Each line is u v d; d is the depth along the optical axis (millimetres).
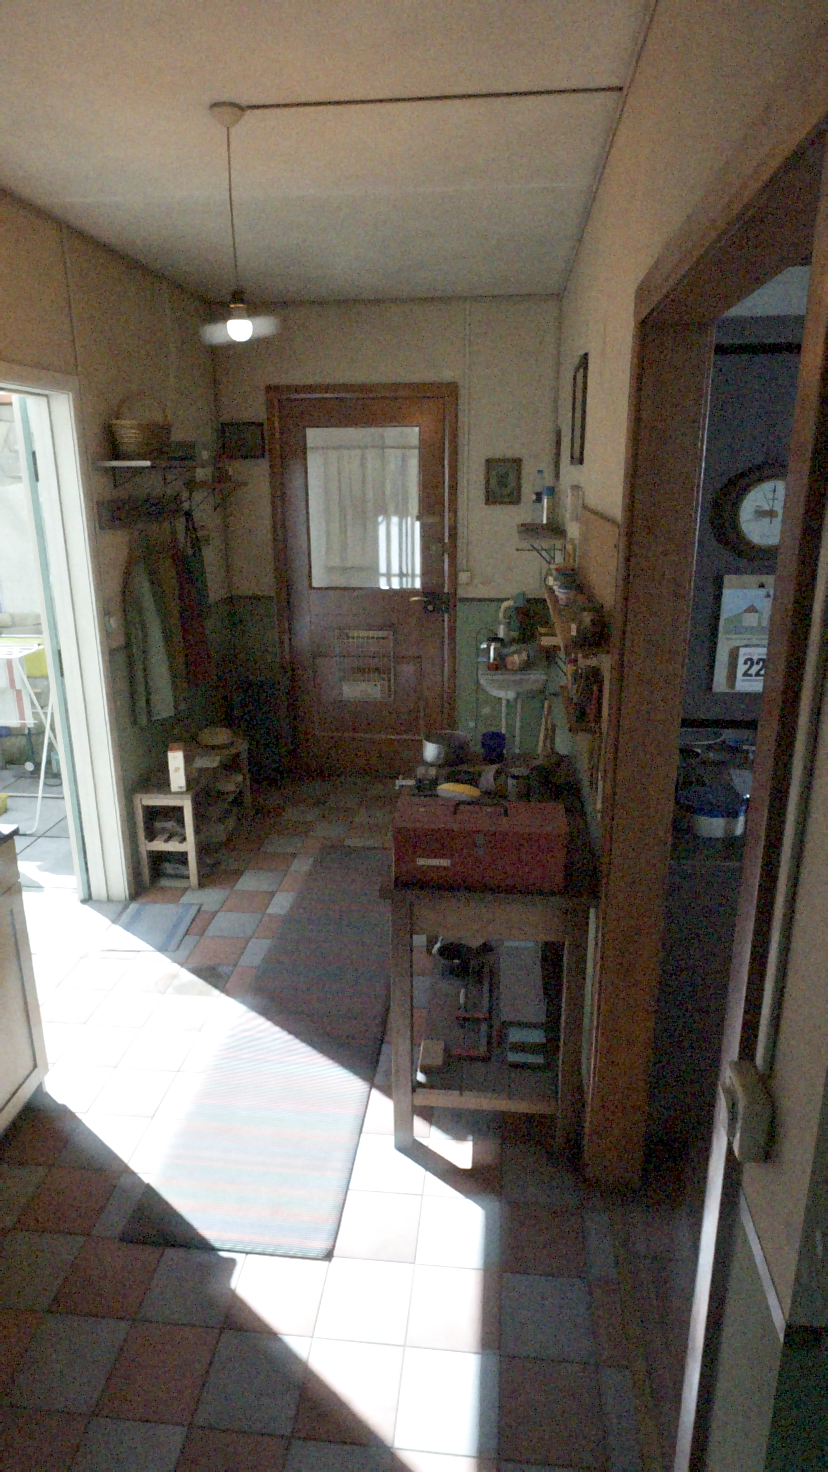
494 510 4741
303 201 2852
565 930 2137
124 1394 1744
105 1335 1863
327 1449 1644
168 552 3873
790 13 814
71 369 3159
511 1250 2058
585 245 3058
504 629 4617
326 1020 2909
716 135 1101
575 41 1796
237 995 3063
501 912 2141
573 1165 2307
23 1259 2043
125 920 3568
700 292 1349
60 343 3078
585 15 1693
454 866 2093
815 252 686
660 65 1547
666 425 1689
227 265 3736
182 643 4006
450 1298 1940
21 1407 1723
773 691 765
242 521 4902
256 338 4613
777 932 756
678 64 1374
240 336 2248
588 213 2925
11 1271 2013
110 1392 1748
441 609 4906
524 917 2139
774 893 795
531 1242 2079
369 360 4586
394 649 5026
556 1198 2204
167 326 4031
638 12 1683
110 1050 2777
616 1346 1832
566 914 2124
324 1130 2426
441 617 4943
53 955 3314
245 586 5009
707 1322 949
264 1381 1766
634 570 1775
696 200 1212
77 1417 1702
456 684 5047
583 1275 1993
